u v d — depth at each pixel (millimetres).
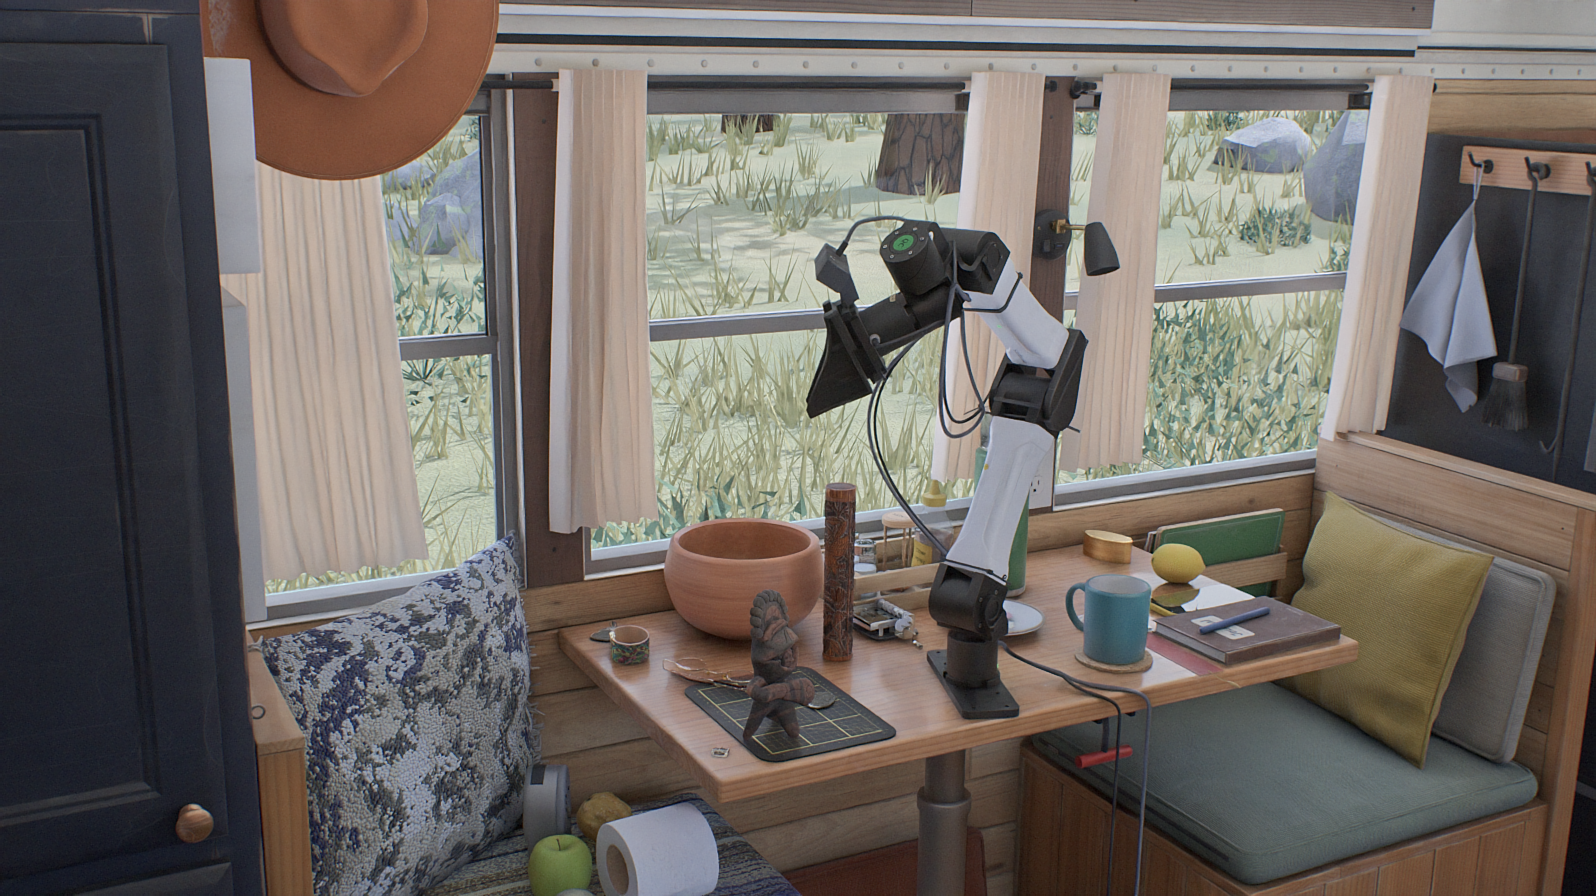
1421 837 2302
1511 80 2793
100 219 1245
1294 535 2784
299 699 1699
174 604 1332
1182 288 2603
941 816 2189
